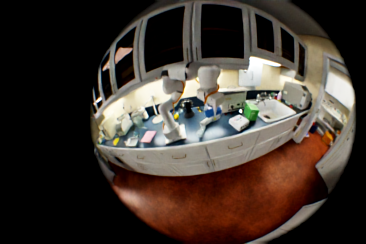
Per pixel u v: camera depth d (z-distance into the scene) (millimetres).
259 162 1143
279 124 720
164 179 815
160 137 567
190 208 514
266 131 730
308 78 825
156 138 551
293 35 417
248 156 949
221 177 980
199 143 544
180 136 571
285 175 822
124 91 363
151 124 718
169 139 533
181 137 565
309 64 674
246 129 657
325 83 491
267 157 1198
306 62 719
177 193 677
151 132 597
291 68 754
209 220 385
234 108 886
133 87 407
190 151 577
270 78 1105
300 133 1215
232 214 475
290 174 801
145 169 614
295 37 433
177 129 555
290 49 627
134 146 406
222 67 604
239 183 883
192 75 279
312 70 666
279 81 1181
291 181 687
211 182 909
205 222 347
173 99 510
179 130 581
